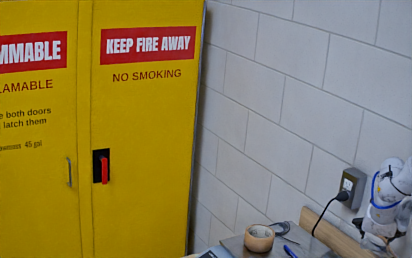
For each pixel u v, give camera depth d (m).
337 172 1.684
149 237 2.440
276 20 1.869
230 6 2.121
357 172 1.580
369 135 1.538
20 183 1.985
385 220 1.198
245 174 2.177
